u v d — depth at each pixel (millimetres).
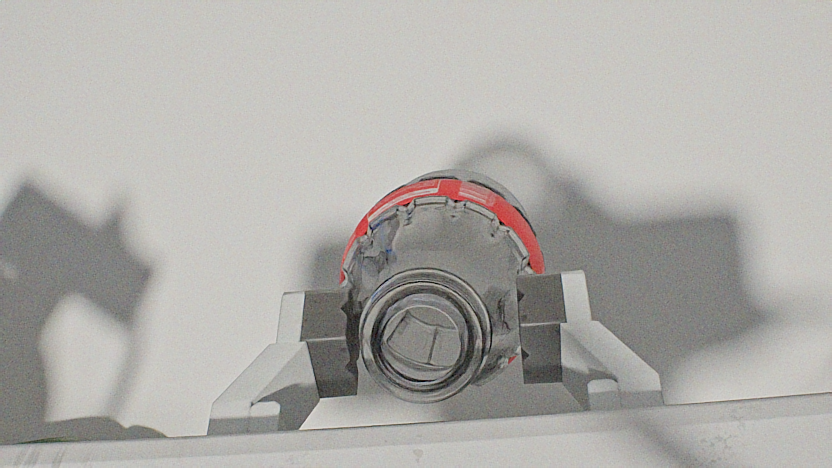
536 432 202
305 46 567
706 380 480
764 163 520
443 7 570
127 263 525
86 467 207
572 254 509
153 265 524
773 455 193
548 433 202
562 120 538
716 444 196
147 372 502
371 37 566
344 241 521
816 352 481
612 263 506
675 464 194
